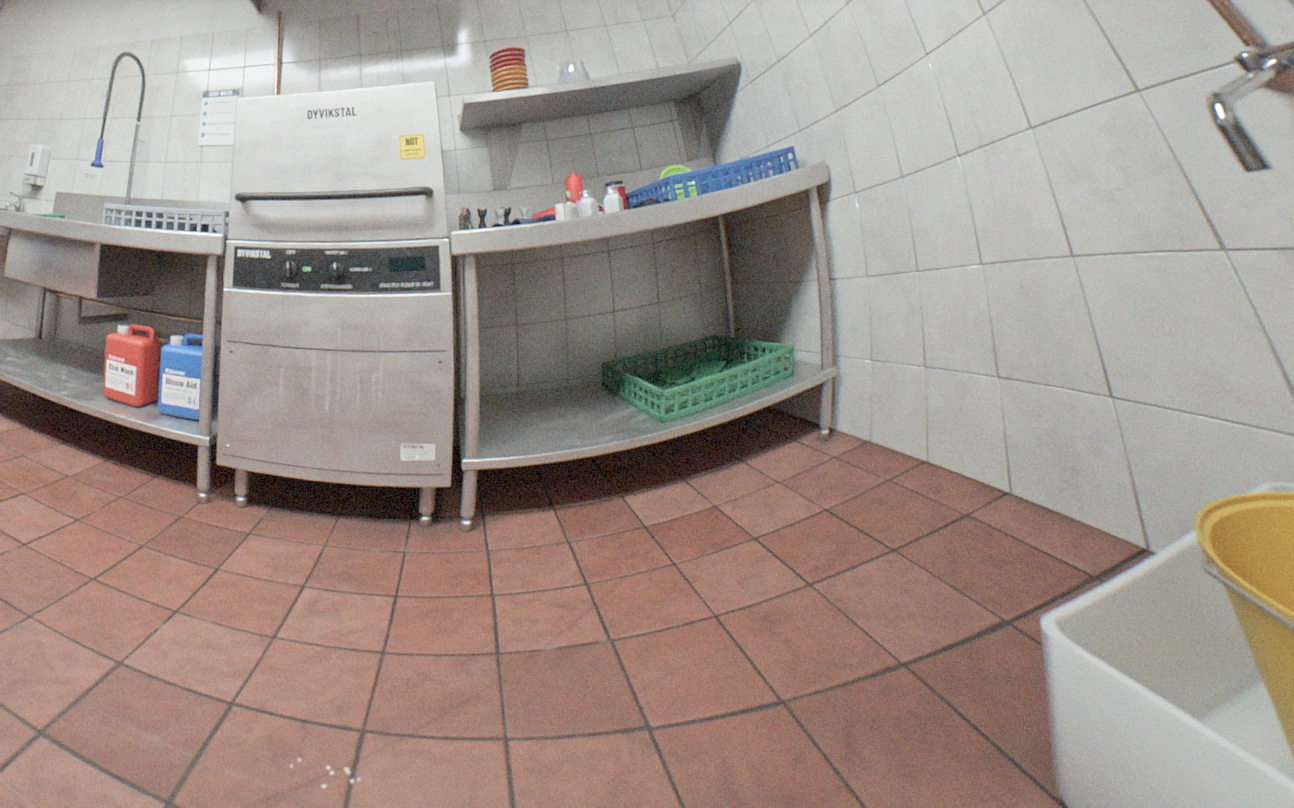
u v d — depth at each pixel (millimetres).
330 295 1159
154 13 2791
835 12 779
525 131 1833
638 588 312
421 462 859
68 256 1545
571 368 1315
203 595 508
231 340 1165
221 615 446
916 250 384
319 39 2364
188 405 1181
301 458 943
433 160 1259
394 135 1330
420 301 1082
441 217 1176
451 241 1120
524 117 1767
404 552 671
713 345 1054
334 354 1074
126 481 1001
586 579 402
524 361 1393
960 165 306
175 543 704
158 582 534
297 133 1425
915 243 393
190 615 437
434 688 224
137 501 890
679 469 682
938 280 292
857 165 661
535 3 2087
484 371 1424
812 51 890
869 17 640
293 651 346
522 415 1071
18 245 1627
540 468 989
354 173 1312
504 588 456
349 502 959
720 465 598
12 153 2623
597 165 1660
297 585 563
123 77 2631
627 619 247
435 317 1049
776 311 898
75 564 536
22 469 918
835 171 753
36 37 3045
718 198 904
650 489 650
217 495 990
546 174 1719
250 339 1154
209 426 1063
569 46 1936
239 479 969
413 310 1076
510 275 1578
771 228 1034
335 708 206
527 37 2024
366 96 1415
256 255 1270
